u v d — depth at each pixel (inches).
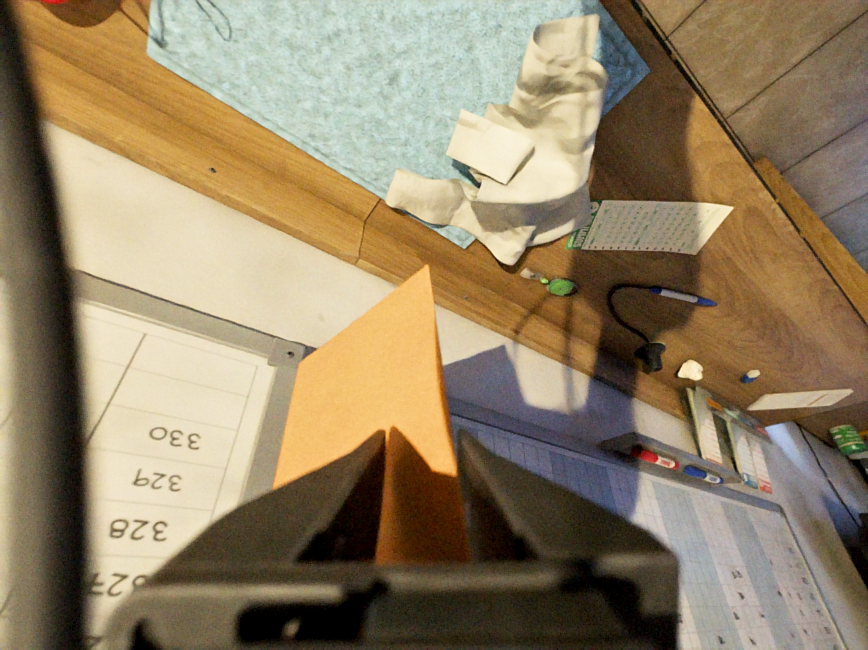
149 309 11.96
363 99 15.14
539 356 25.92
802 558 36.14
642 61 14.03
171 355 11.87
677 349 30.52
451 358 20.52
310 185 18.50
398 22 13.11
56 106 13.21
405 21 13.08
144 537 9.61
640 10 12.94
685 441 34.05
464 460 4.39
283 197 17.60
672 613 2.12
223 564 2.00
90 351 10.69
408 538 4.34
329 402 7.11
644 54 13.99
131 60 14.21
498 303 24.53
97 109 14.08
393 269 19.91
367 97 15.08
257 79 14.57
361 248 19.20
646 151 17.03
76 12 13.05
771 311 26.45
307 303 16.58
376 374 6.55
